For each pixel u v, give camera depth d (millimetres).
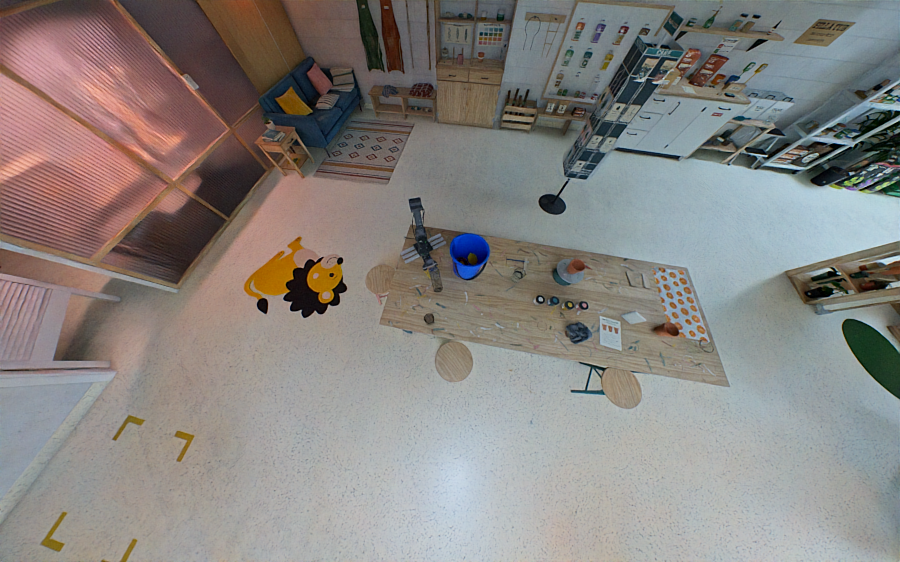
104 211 1794
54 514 1467
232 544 1411
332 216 2760
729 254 2473
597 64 2788
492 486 1558
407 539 1429
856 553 1348
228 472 1592
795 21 2137
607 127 1757
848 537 1384
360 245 2551
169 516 1472
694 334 1328
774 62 2430
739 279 2320
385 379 1900
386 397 1835
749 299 2210
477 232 2626
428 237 1684
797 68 2430
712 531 1419
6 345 1472
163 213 2275
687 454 1622
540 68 2970
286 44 2956
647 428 1707
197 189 2777
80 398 1727
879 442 1625
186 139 2254
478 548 1407
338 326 2116
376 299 2244
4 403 1401
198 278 2364
